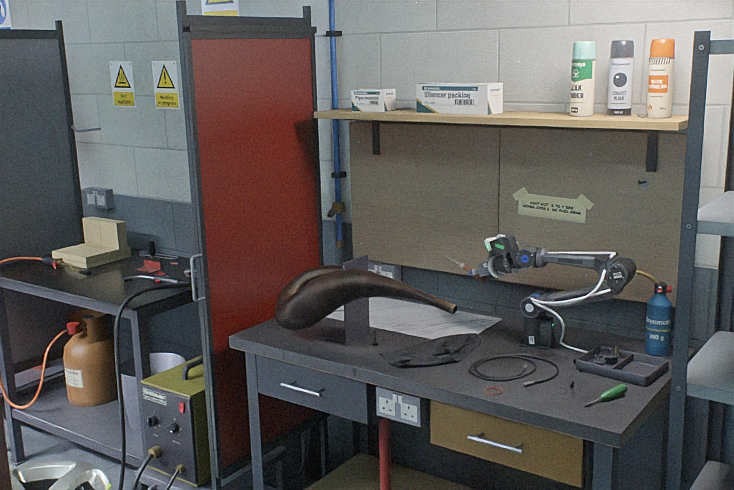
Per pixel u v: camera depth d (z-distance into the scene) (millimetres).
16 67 3543
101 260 3526
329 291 2324
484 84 2453
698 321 2400
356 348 2471
